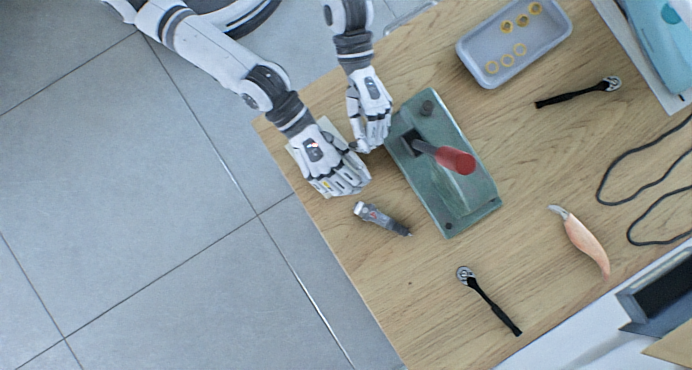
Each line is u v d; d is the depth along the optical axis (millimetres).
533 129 1743
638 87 1749
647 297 1334
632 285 1322
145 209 2584
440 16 1763
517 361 1629
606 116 1745
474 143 1741
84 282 2566
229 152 2598
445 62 1755
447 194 1611
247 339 2551
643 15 1700
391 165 1738
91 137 2603
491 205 1710
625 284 1695
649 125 1743
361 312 2556
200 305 2559
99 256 2573
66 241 2577
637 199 1730
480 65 1750
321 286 2563
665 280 1337
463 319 1711
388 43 1759
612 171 1735
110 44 2627
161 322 2556
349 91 1615
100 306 2560
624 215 1727
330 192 1661
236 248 2573
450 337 1708
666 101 1743
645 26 1703
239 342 2550
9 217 2583
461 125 1744
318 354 2546
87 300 2562
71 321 2557
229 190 2588
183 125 2605
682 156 1731
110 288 2565
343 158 1717
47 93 2615
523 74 1752
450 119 1493
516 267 1719
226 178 2591
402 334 1709
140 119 2607
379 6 2634
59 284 2566
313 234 2576
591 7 1764
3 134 2605
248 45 2625
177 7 1663
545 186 1733
